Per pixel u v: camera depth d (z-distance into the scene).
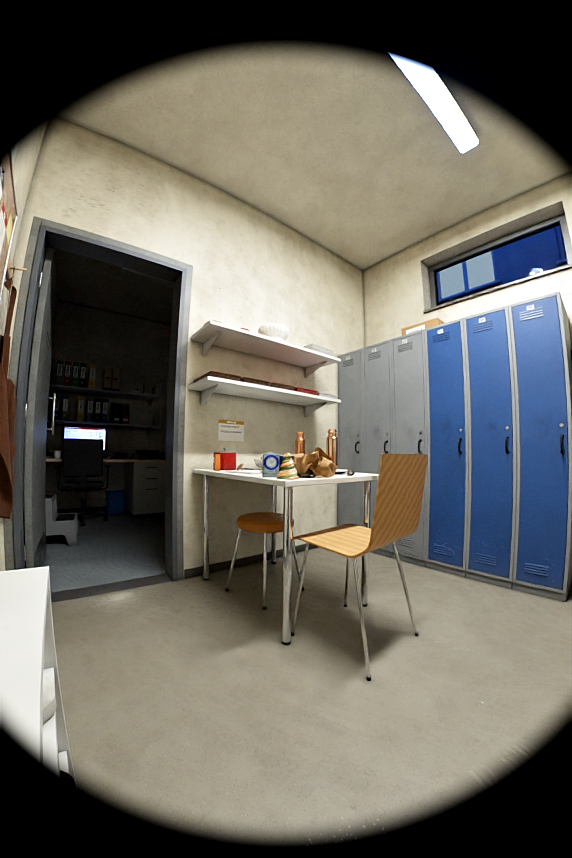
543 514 1.569
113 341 4.176
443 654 1.133
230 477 1.554
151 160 1.805
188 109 1.494
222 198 2.156
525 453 1.663
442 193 2.077
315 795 0.594
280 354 2.307
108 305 3.979
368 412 2.614
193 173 1.977
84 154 1.541
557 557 1.493
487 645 1.160
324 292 2.838
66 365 3.554
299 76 1.320
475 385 1.910
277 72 1.300
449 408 2.052
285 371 2.513
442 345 2.095
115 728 0.754
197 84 1.350
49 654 0.472
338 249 2.882
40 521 1.907
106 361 4.119
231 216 2.207
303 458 1.471
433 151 1.726
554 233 3.990
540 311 1.590
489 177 1.862
